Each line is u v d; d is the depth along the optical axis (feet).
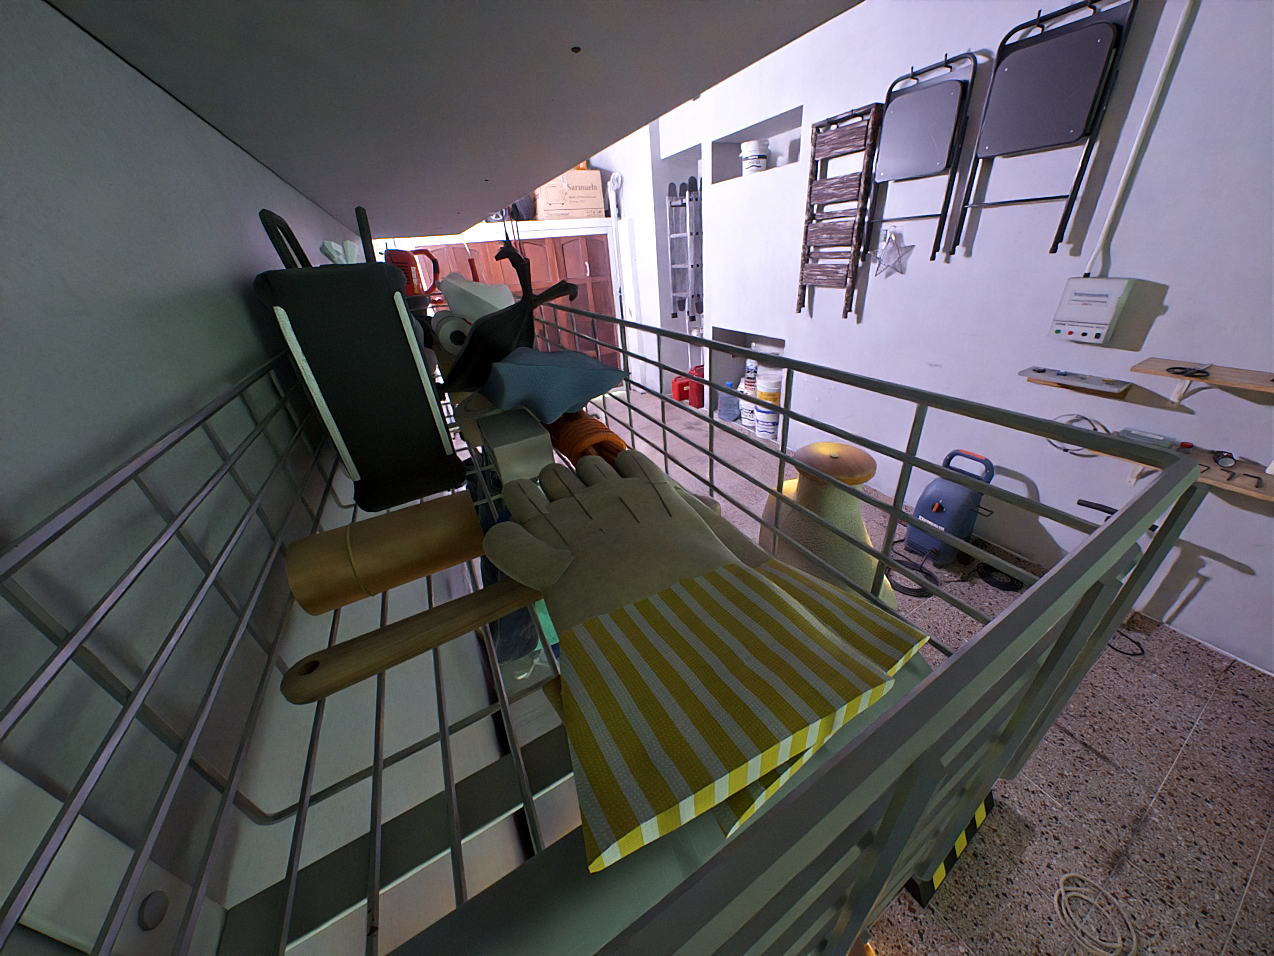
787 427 0.810
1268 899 3.633
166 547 0.620
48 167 0.613
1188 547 5.506
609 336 17.235
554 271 15.170
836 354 9.561
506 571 0.726
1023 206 6.011
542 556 0.717
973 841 4.199
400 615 1.816
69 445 0.513
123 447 0.598
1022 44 5.459
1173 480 0.327
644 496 0.871
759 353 0.793
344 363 1.083
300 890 0.520
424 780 1.424
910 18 6.522
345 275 1.021
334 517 1.390
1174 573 5.693
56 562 0.453
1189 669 5.584
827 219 8.794
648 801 0.388
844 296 8.964
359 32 0.908
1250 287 4.520
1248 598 5.155
